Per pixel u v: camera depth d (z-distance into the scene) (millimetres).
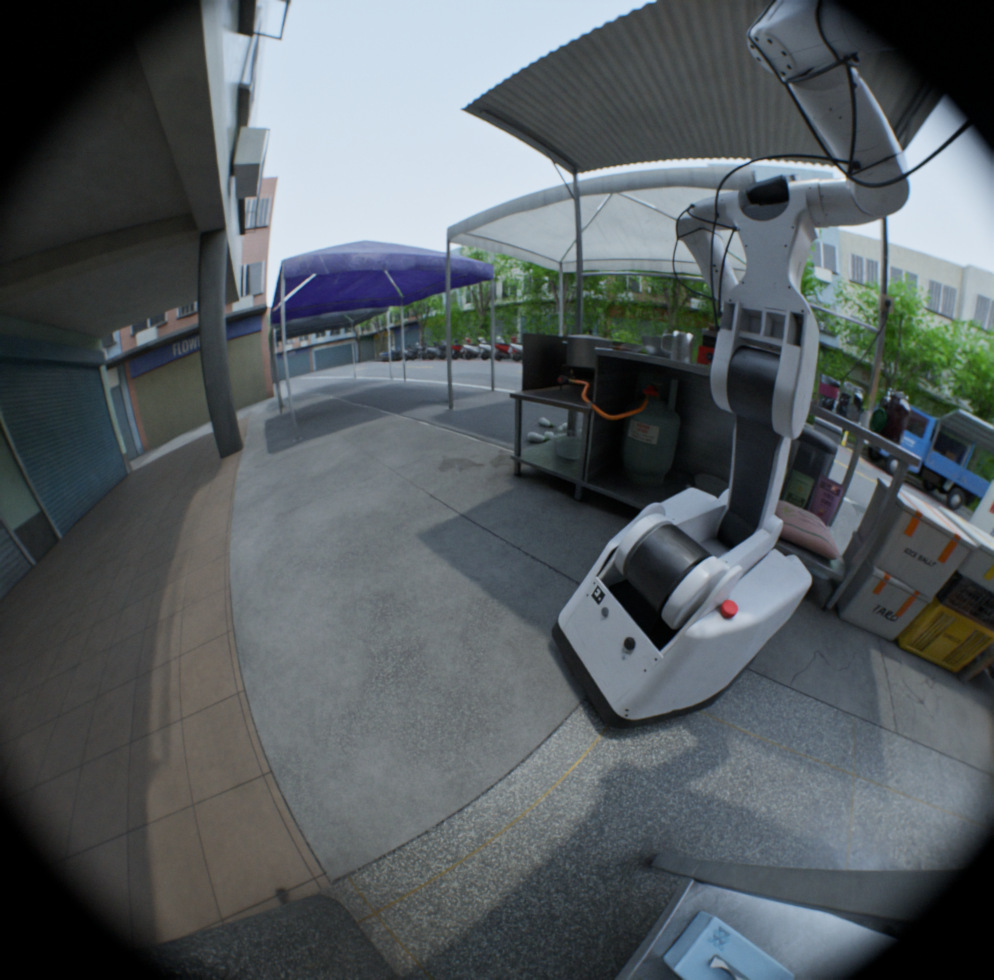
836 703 309
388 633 813
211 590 798
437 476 1792
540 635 830
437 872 198
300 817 232
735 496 583
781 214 166
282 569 1005
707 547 647
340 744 456
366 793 351
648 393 1206
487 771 453
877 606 413
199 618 650
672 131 442
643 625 551
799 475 937
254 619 745
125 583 585
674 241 2148
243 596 825
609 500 1538
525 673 713
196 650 525
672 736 475
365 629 814
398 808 334
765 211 194
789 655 559
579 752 489
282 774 316
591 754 479
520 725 570
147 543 930
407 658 739
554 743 519
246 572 947
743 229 258
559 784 415
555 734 542
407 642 791
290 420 3708
